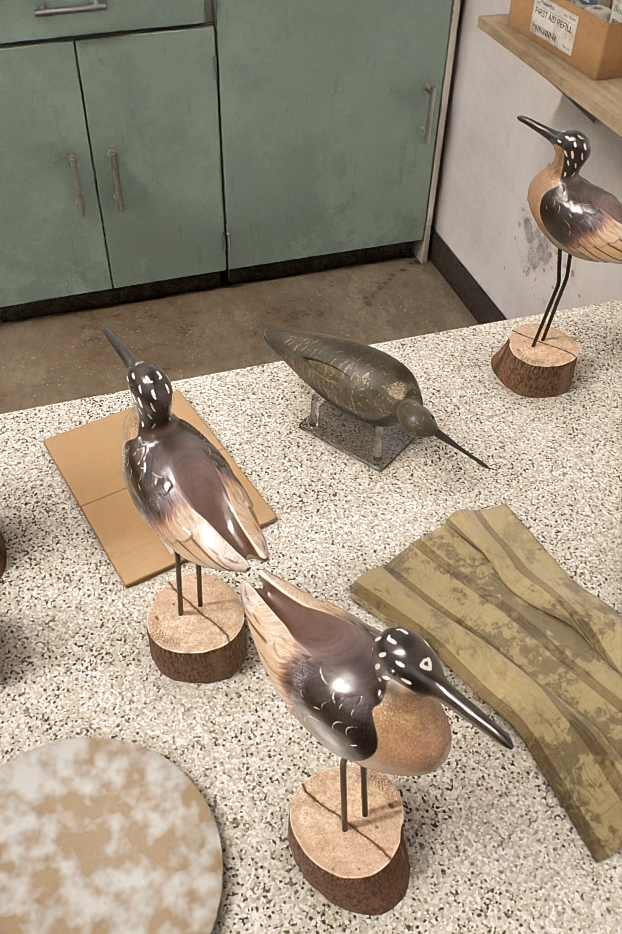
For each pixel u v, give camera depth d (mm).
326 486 871
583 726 666
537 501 862
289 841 611
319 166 2189
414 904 591
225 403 956
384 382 840
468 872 607
